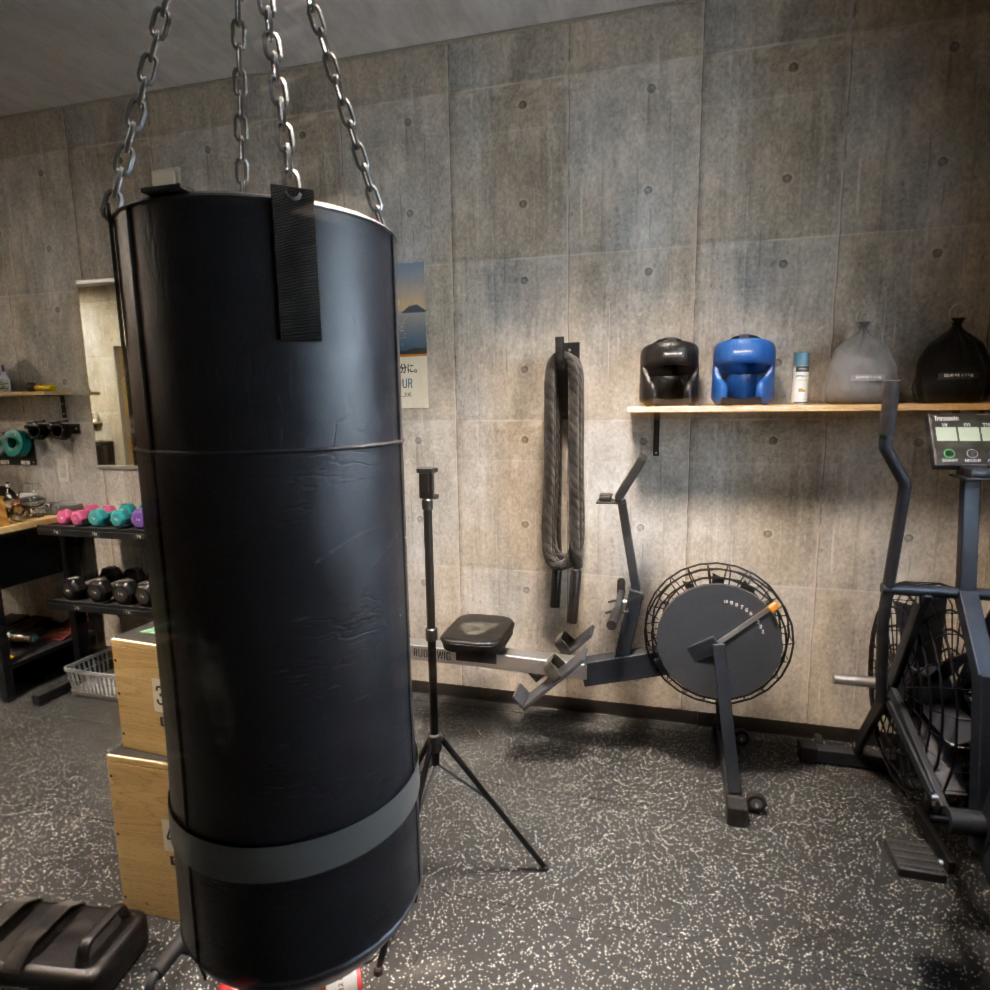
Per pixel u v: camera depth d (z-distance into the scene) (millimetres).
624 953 1495
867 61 2044
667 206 2265
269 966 776
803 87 2101
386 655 816
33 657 2903
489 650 2217
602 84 2260
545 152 2346
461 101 2397
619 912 1614
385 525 797
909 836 1877
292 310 673
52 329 3067
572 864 1783
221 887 768
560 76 2292
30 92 2722
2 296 3116
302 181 2613
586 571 2552
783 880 1713
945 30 1978
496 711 2663
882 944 1510
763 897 1656
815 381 2227
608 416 2434
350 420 733
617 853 1824
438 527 2693
